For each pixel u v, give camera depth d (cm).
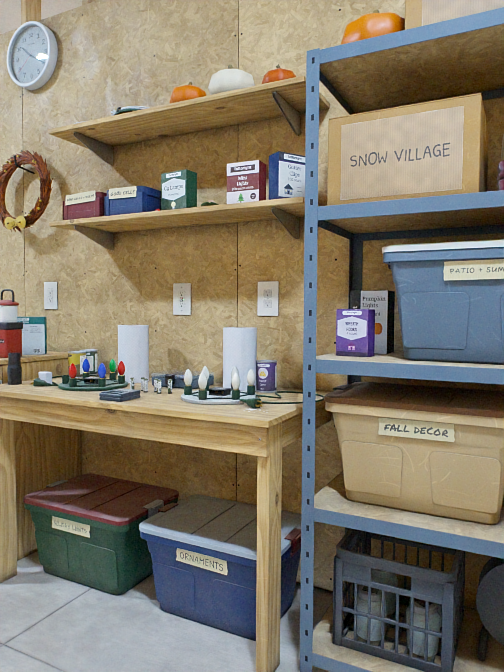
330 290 191.2
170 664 156.2
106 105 235.3
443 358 139.4
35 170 257.1
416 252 137.2
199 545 169.3
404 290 141.2
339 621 152.4
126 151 231.2
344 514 143.7
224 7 206.4
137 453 234.9
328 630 160.2
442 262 135.3
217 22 208.1
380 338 165.3
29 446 223.5
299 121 193.2
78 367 224.5
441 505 140.8
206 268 214.8
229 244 209.5
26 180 260.2
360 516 141.8
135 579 199.2
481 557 171.3
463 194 126.9
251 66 202.1
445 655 139.2
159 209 211.8
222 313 212.2
